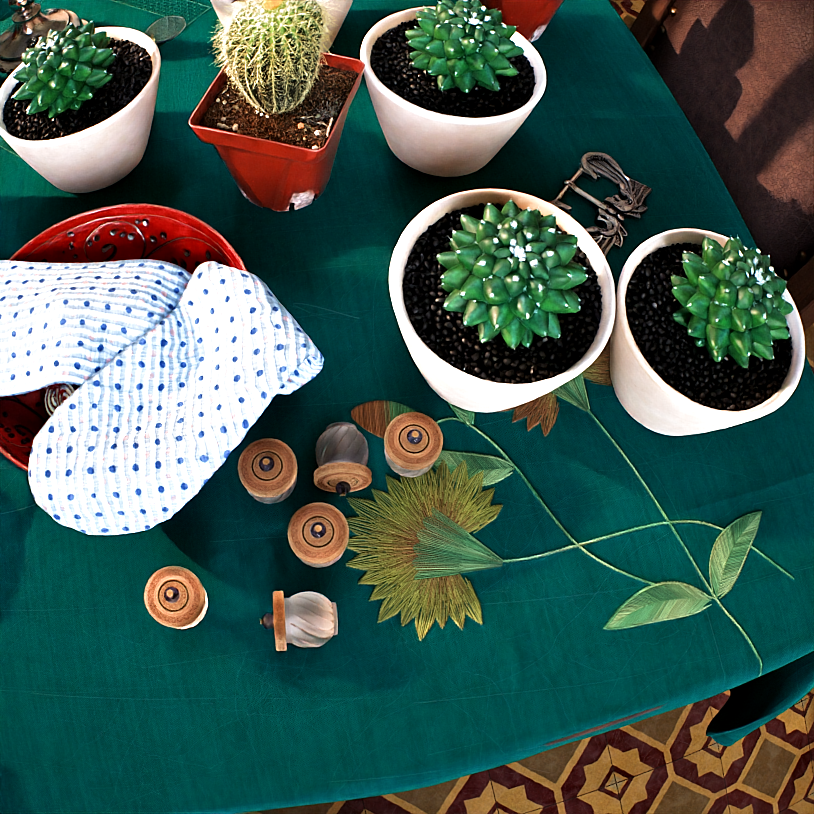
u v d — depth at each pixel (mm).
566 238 375
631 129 564
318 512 389
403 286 395
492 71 441
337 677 387
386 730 377
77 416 357
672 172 549
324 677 386
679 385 389
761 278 366
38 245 408
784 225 580
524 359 386
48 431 353
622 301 397
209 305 394
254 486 392
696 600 418
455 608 407
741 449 460
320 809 1002
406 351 466
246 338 378
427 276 404
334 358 460
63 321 367
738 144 612
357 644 395
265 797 356
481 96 468
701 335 384
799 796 1035
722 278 368
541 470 443
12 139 413
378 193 513
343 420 445
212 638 389
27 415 396
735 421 380
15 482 411
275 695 380
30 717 357
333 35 546
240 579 403
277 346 375
